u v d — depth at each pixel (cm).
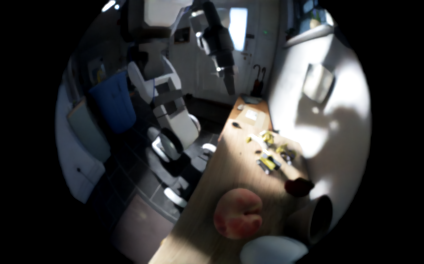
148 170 74.8
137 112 149.2
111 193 38.8
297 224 5.2
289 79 54.9
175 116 33.9
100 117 123.7
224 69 20.5
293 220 7.1
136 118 135.3
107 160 64.3
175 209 52.6
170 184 56.3
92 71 174.3
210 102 187.6
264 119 56.7
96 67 195.0
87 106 40.1
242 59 126.4
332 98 13.7
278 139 31.0
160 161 69.5
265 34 83.9
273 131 72.0
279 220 10.2
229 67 20.2
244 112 60.7
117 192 43.8
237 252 5.7
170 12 13.6
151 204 50.1
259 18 70.1
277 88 83.3
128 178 60.8
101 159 55.4
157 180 69.5
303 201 11.8
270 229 9.0
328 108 16.2
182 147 36.2
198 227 10.7
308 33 15.0
